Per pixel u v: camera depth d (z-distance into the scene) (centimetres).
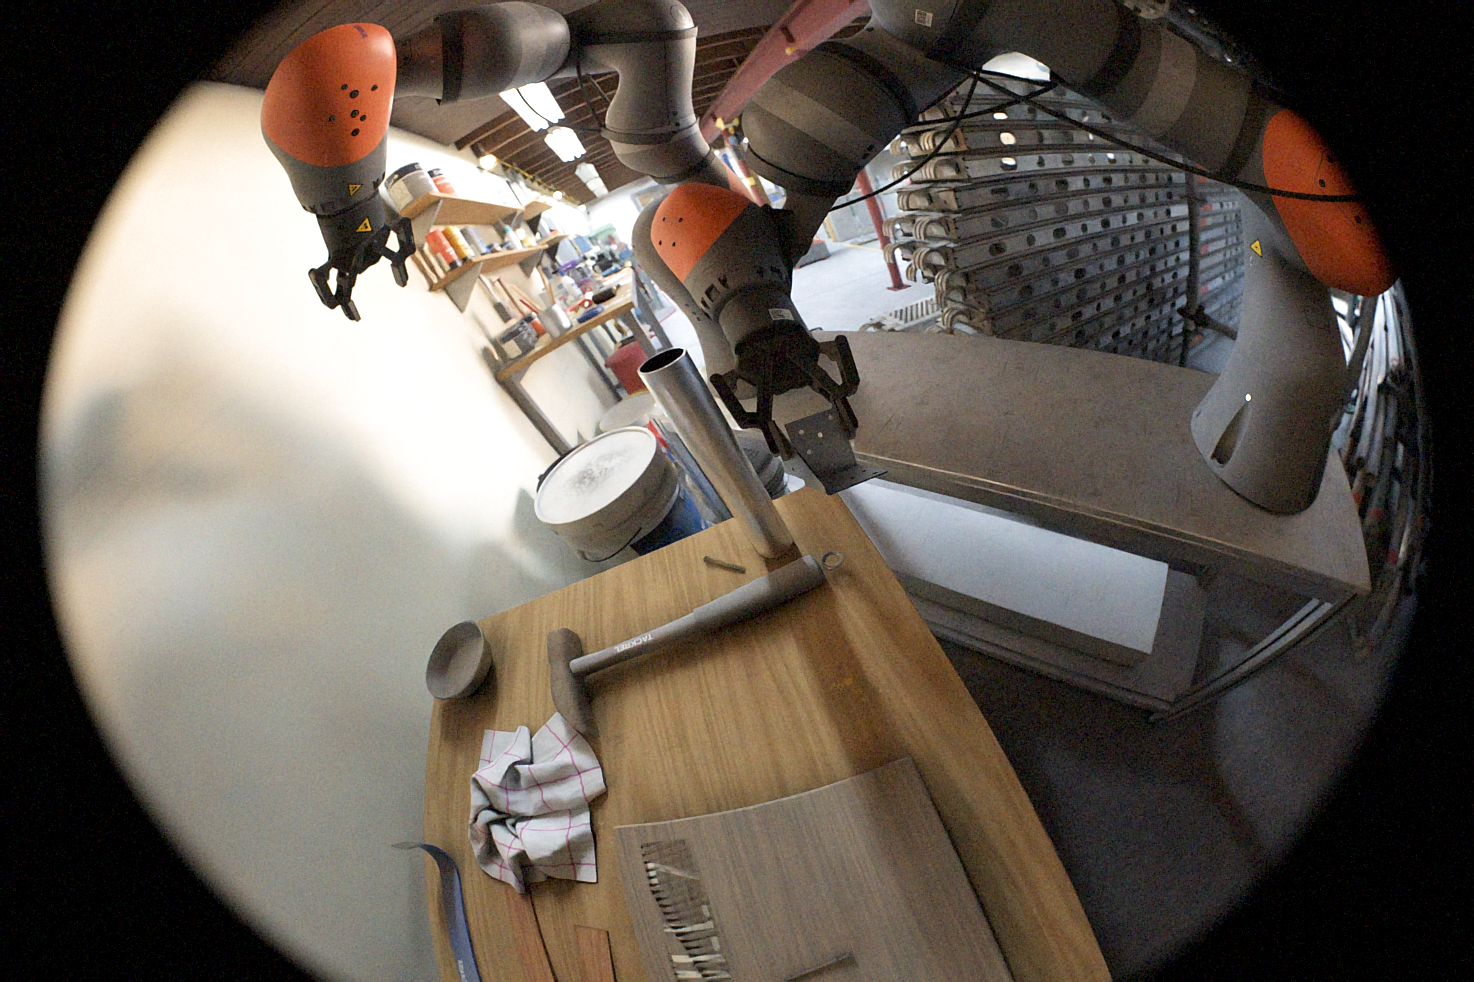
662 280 66.8
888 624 33.1
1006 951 7.3
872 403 64.5
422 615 63.8
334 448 57.7
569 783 29.0
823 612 36.6
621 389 324.0
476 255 132.2
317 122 10.3
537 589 107.4
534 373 178.0
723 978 10.1
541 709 38.0
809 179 30.9
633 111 38.3
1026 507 43.0
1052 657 67.6
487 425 121.6
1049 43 9.7
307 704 30.4
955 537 92.1
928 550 92.8
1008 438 47.7
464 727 38.5
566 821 25.9
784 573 38.5
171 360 20.1
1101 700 62.7
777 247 41.0
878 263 352.1
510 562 101.9
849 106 22.6
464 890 19.4
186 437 23.8
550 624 48.0
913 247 82.6
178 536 19.8
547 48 20.9
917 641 30.7
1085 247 72.1
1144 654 50.1
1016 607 72.3
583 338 295.2
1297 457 15.8
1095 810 43.0
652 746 31.3
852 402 66.7
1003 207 63.9
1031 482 41.4
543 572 114.8
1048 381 51.9
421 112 97.6
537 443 151.9
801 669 33.0
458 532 87.2
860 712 28.0
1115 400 43.3
